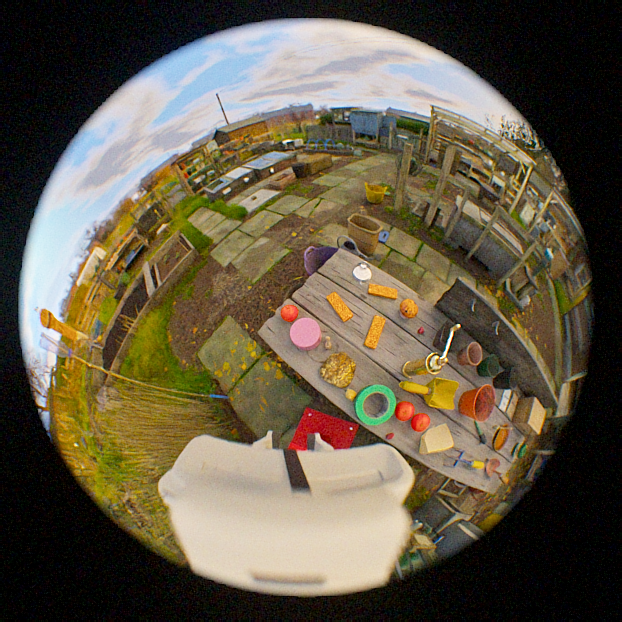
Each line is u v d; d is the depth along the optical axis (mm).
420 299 567
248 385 1301
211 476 64
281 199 2589
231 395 1274
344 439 987
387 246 1727
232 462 86
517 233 1544
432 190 2343
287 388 1251
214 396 1102
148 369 1488
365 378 484
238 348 1469
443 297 473
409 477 59
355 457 103
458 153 684
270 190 2883
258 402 1224
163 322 1707
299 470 81
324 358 535
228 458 89
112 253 2373
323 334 572
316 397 1187
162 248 2194
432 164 3113
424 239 1724
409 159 1163
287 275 1754
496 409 274
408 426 380
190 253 1931
